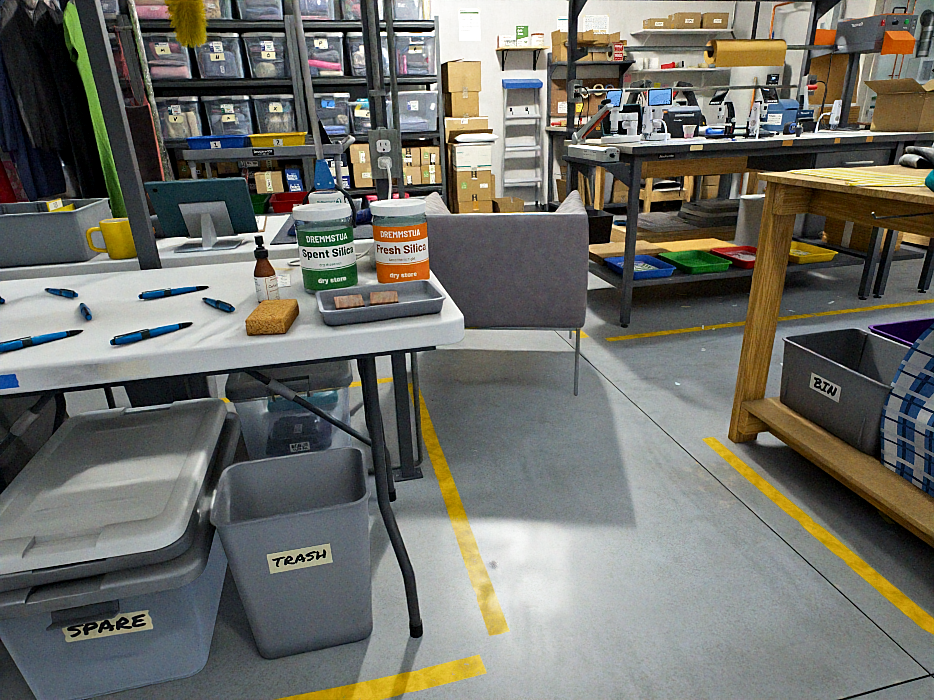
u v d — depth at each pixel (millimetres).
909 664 1206
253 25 4701
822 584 1412
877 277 3401
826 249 3429
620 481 1824
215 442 1397
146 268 1469
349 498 1362
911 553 1499
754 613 1338
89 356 908
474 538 1600
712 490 1768
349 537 1171
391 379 2574
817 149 2987
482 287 2227
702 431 2089
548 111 6148
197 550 1102
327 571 1193
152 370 924
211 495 1262
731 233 4242
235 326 1019
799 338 1888
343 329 988
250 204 1657
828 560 1485
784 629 1295
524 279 2195
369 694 1178
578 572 1472
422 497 1778
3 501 1155
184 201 1611
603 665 1224
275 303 1038
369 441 1395
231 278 1326
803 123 3363
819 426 1784
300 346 966
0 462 1787
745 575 1446
